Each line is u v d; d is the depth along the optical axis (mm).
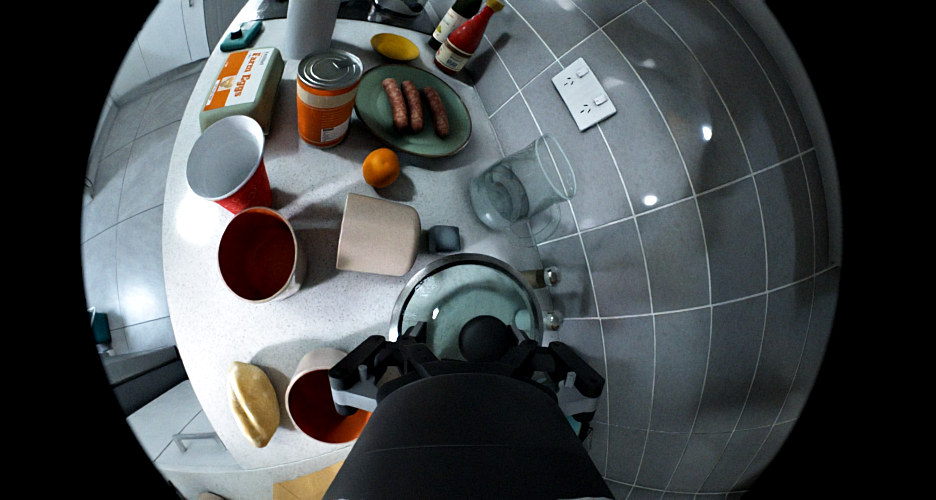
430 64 402
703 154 155
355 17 307
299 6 136
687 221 195
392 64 310
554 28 263
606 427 313
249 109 134
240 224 127
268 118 169
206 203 136
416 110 306
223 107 111
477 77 447
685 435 149
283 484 84
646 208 245
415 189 310
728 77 79
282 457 109
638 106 213
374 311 239
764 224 88
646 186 239
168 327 306
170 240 95
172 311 82
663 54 147
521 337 145
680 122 170
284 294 142
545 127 353
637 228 263
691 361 183
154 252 314
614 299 308
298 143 222
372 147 285
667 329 227
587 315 356
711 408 124
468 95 442
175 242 100
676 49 126
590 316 351
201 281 120
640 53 175
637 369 269
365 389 81
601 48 219
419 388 52
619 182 273
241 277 139
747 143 91
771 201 74
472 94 452
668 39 128
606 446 305
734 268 135
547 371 122
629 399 276
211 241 137
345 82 168
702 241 178
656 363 239
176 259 99
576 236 354
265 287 171
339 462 146
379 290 249
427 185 323
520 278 223
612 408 306
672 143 190
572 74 271
